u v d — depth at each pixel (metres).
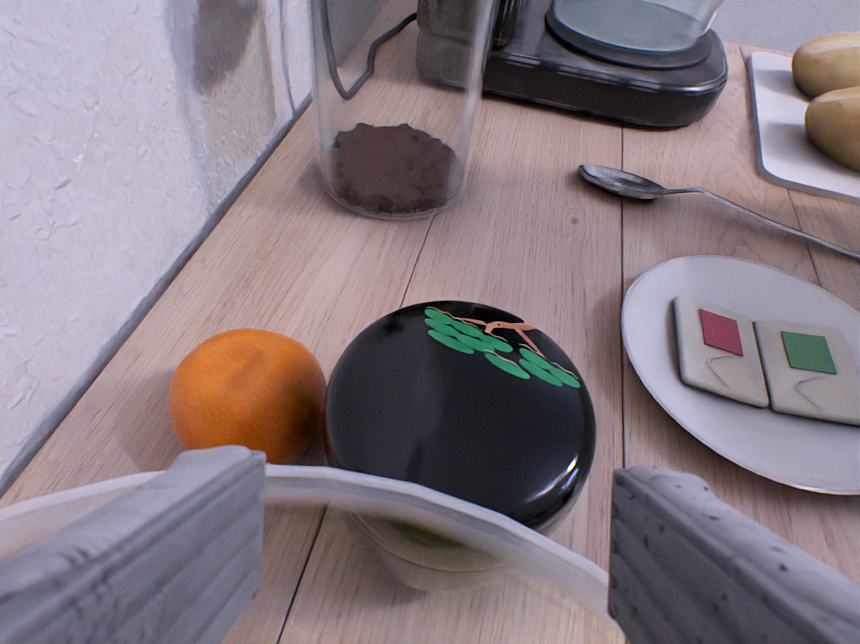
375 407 0.154
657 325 0.286
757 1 1.629
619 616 0.085
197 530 0.067
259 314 0.281
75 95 0.220
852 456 0.243
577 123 0.438
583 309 0.305
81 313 0.252
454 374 0.161
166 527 0.061
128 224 0.269
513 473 0.145
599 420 0.259
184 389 0.201
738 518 0.068
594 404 0.264
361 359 0.166
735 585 0.056
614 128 0.438
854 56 0.462
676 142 0.432
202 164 0.321
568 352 0.284
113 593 0.051
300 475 0.117
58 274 0.233
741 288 0.310
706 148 0.430
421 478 0.143
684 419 0.244
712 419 0.250
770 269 0.317
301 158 0.373
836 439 0.252
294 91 0.424
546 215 0.357
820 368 0.270
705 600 0.062
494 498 0.141
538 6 0.490
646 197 0.364
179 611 0.065
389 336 0.172
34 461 0.222
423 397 0.156
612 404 0.265
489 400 0.157
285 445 0.202
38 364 0.234
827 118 0.406
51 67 0.206
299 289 0.295
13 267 0.210
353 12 0.513
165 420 0.238
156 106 0.269
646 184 0.386
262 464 0.091
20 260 0.213
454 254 0.325
